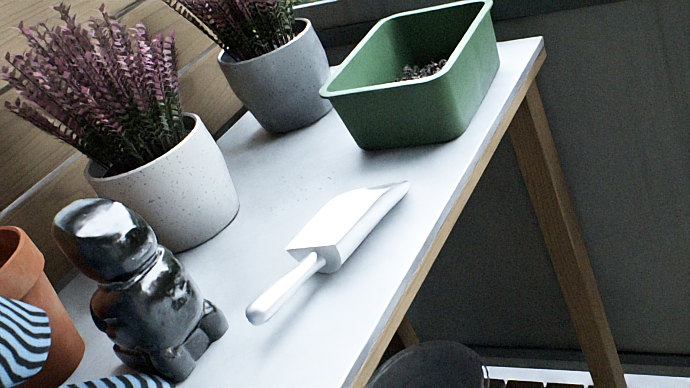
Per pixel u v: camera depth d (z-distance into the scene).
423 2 1.073
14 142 0.792
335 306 0.646
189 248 0.799
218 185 0.796
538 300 1.407
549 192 1.082
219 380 0.612
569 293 1.206
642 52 1.017
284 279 0.642
